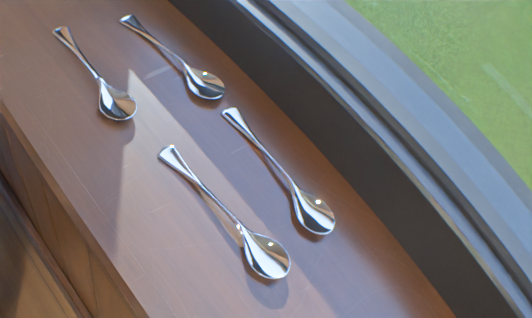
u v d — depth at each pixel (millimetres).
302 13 329
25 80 367
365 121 297
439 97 381
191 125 354
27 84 365
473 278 270
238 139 351
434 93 382
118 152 341
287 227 323
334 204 333
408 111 295
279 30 328
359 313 300
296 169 343
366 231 325
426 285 310
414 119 292
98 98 361
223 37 377
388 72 319
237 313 297
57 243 690
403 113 294
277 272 303
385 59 325
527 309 246
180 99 364
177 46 389
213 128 354
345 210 331
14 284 920
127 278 303
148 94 365
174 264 308
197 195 330
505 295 252
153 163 339
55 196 334
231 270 308
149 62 380
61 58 378
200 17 388
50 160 336
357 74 305
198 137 350
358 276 310
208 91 365
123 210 322
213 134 352
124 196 327
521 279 250
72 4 408
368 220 329
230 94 369
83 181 330
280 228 322
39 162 337
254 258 310
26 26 393
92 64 376
